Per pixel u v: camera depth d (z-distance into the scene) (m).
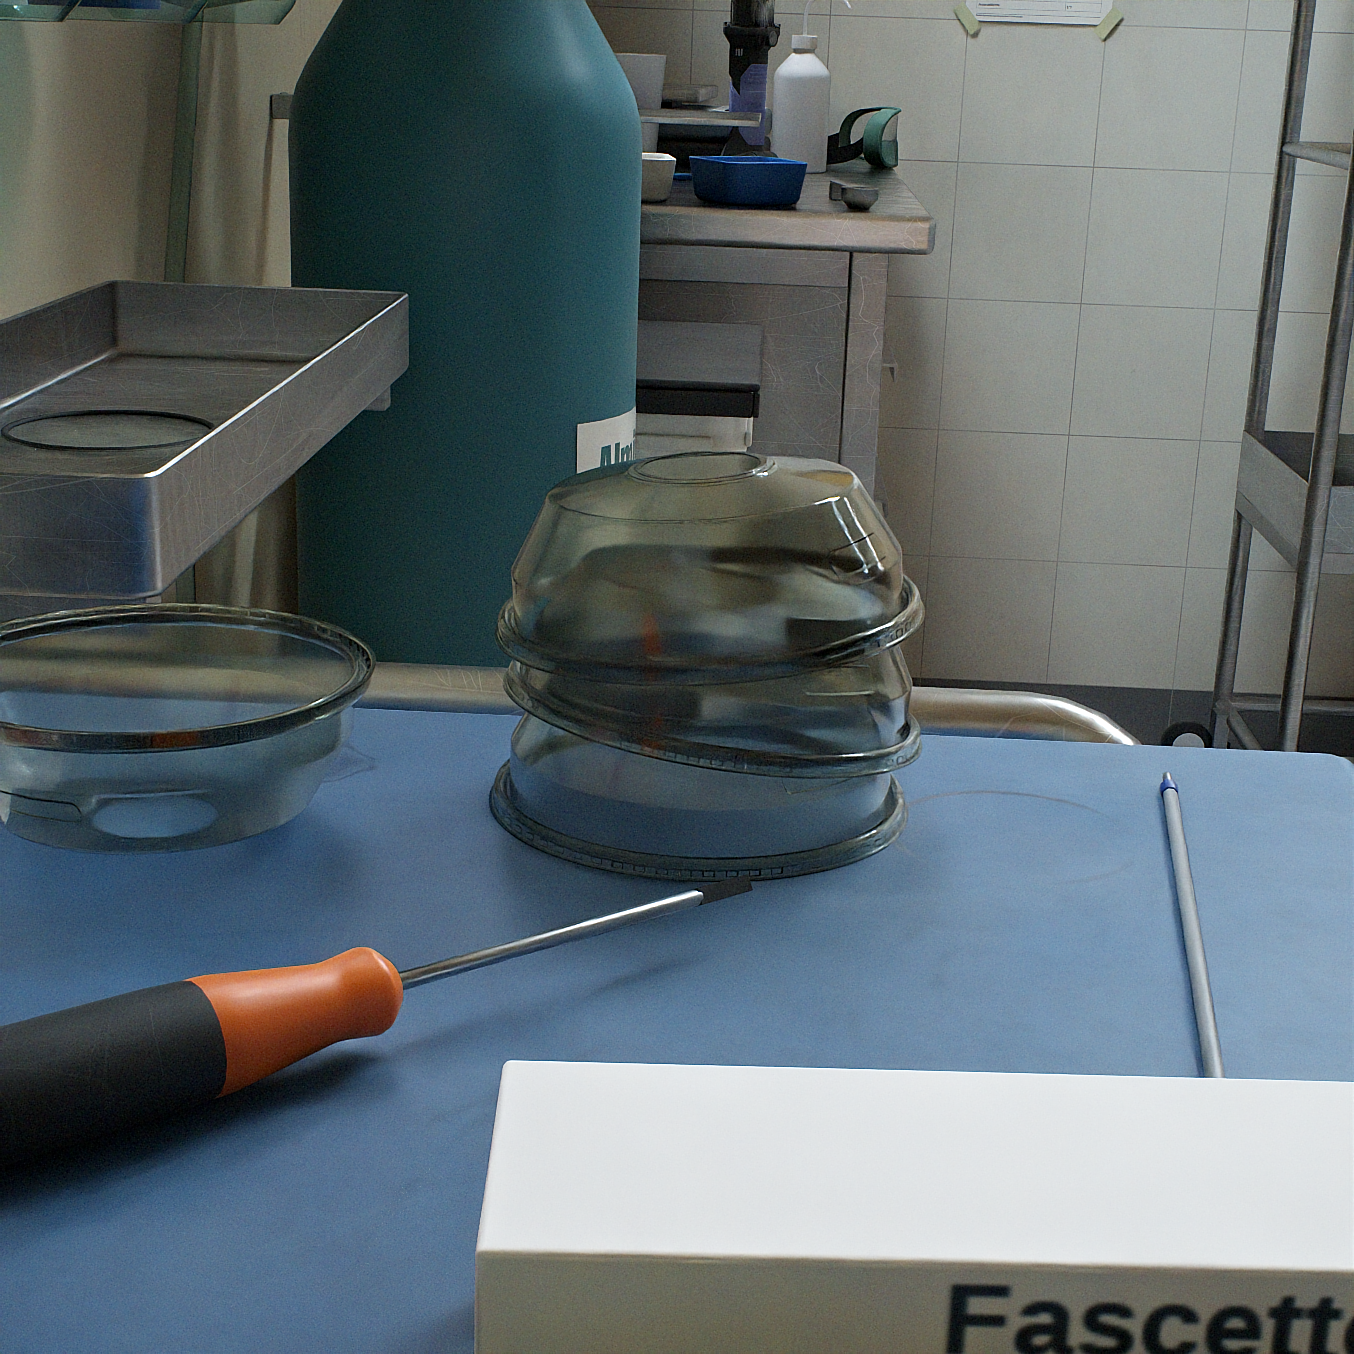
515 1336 0.258
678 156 2.818
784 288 2.656
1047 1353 0.260
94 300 1.305
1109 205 3.122
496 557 1.521
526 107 1.438
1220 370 3.188
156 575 0.804
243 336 1.349
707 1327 0.258
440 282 1.457
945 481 3.256
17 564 0.799
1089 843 0.489
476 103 1.427
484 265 1.456
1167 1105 0.295
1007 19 3.048
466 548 1.515
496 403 1.487
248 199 1.718
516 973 0.411
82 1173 0.335
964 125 3.096
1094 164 3.105
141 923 0.427
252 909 0.436
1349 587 3.280
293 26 1.850
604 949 0.423
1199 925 0.439
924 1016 0.400
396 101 1.431
